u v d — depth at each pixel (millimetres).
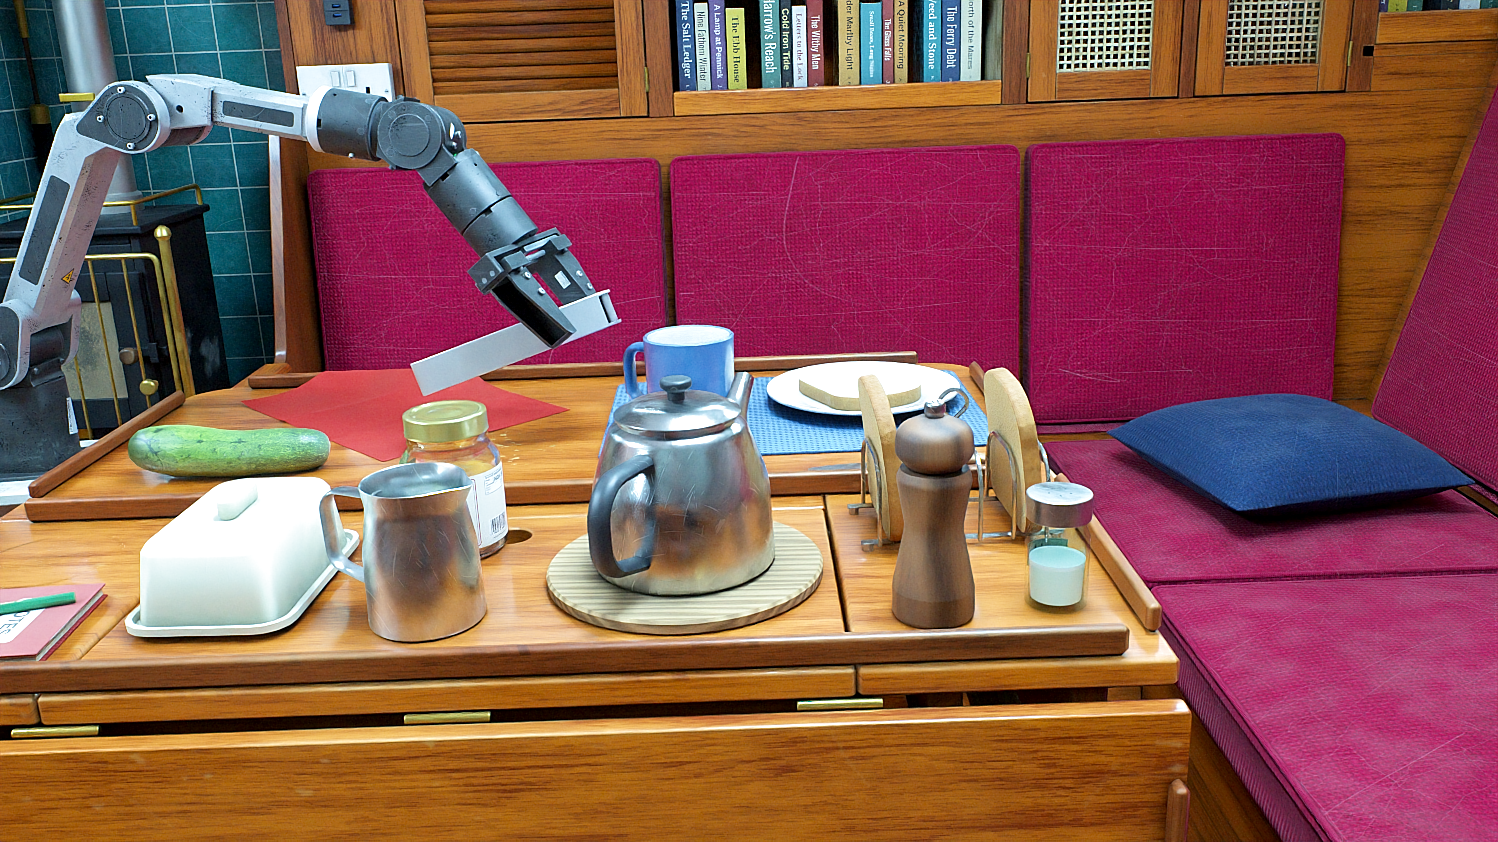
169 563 796
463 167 1110
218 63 2120
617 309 2072
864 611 811
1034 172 2041
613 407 1270
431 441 882
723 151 2085
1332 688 1267
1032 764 731
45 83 2047
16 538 986
